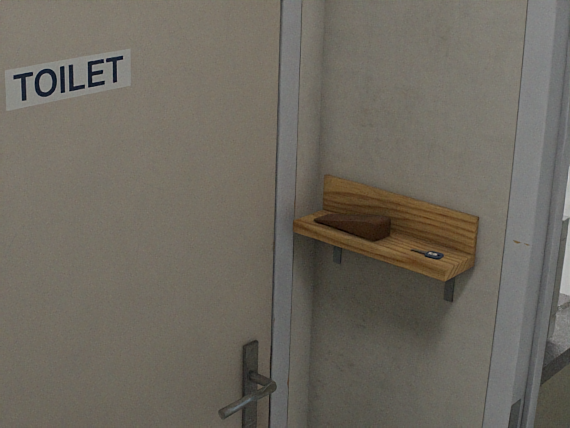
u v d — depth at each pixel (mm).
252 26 1506
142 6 1336
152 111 1397
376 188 1629
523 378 1570
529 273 1488
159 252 1474
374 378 1733
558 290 2001
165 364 1541
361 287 1705
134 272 1445
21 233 1276
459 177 1526
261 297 1679
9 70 1202
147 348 1503
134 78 1357
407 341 1666
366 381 1747
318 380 1823
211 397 1644
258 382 1679
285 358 1768
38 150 1265
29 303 1313
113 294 1424
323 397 1825
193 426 1627
